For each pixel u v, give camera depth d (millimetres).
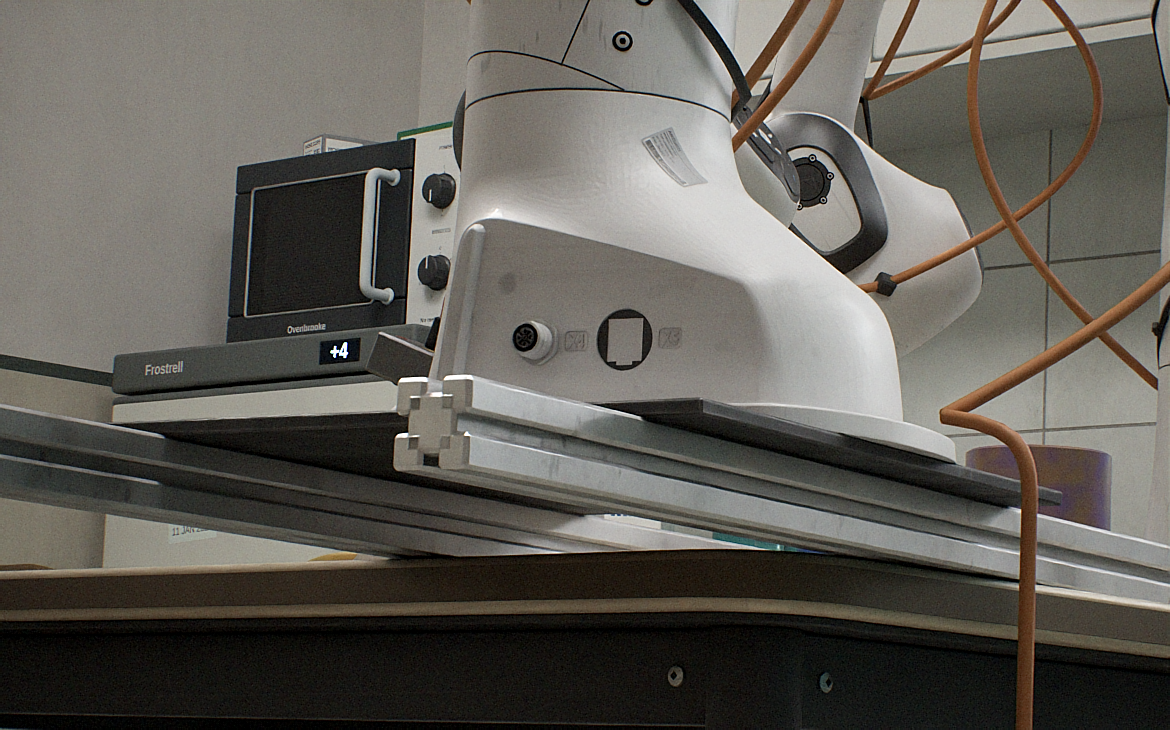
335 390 3606
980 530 1296
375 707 1390
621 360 1180
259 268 3965
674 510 1083
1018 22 3330
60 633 1548
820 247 1993
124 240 4005
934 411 3733
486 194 1230
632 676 1290
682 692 1271
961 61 3374
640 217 1192
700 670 1266
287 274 3905
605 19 1225
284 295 3904
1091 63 2025
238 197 3987
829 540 1177
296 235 3904
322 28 4292
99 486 1148
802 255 1201
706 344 1164
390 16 4393
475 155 1245
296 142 4242
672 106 1230
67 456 1142
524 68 1231
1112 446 3556
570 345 1189
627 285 1182
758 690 1236
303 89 4258
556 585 1266
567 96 1222
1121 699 1445
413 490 1314
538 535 1401
